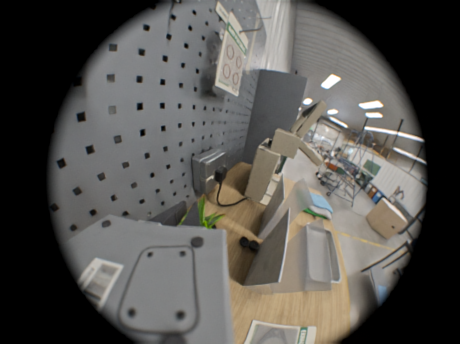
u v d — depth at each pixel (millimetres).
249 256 230
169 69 95
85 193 52
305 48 1689
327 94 4266
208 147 293
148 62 64
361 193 2983
